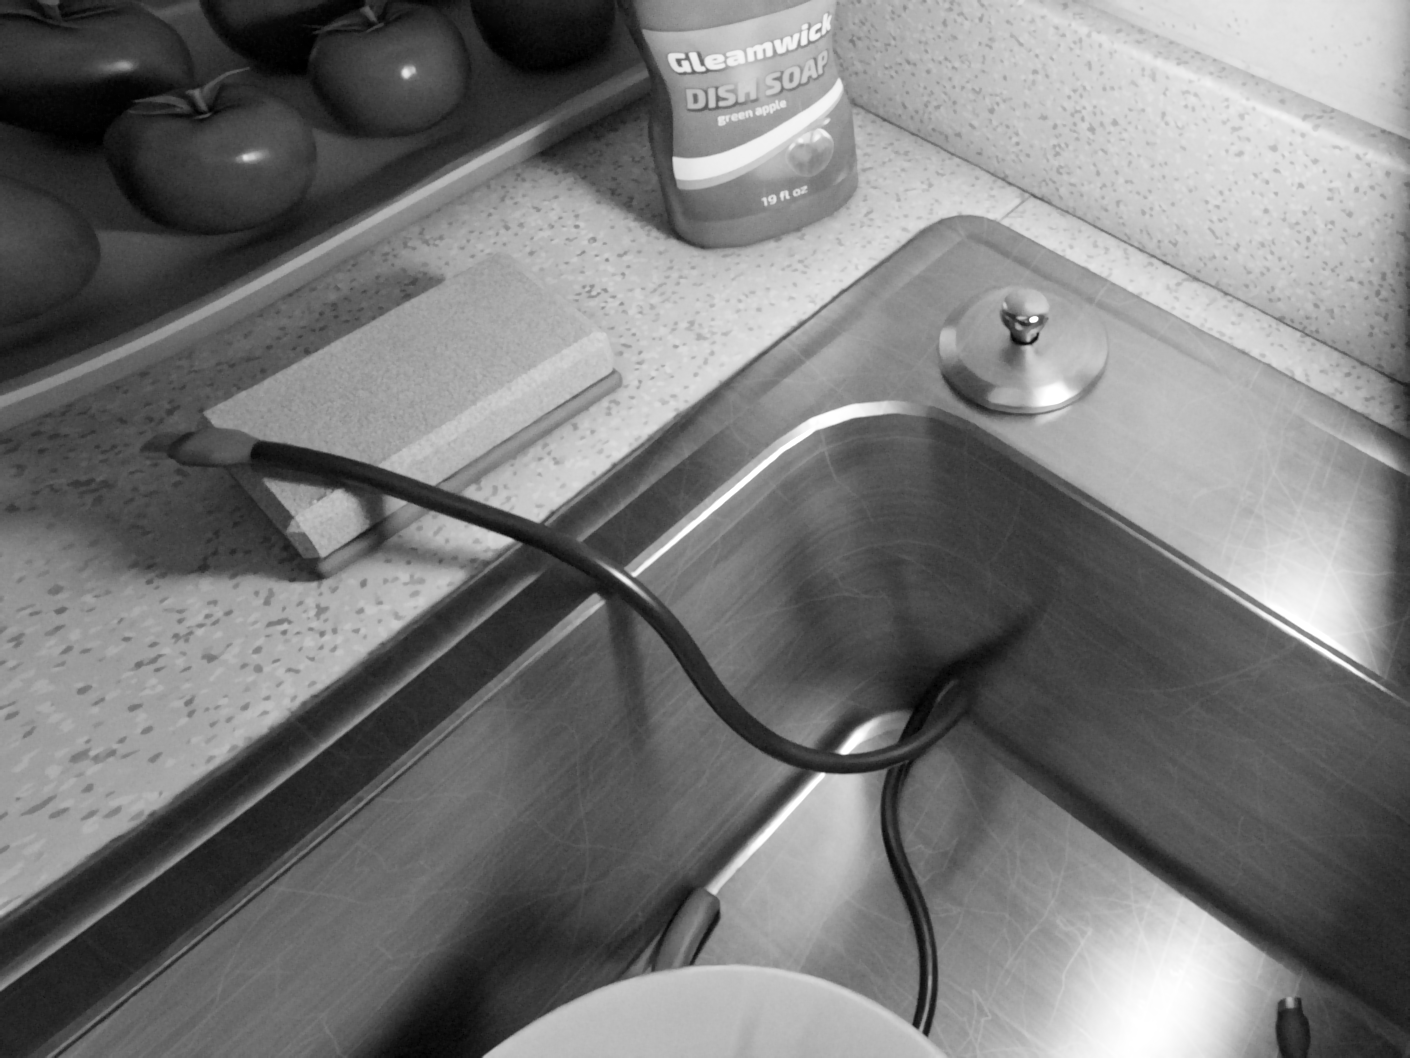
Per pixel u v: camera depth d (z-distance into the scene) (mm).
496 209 508
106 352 404
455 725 342
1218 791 463
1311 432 448
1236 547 408
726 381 444
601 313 468
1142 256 519
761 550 440
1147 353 472
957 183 546
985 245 512
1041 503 434
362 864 332
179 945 301
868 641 524
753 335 466
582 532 391
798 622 481
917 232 519
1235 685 420
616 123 559
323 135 531
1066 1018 472
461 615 364
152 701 342
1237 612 399
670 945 468
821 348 460
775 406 438
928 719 560
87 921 305
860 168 549
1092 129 496
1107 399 452
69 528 381
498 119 549
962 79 526
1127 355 470
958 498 465
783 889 499
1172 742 464
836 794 532
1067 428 440
